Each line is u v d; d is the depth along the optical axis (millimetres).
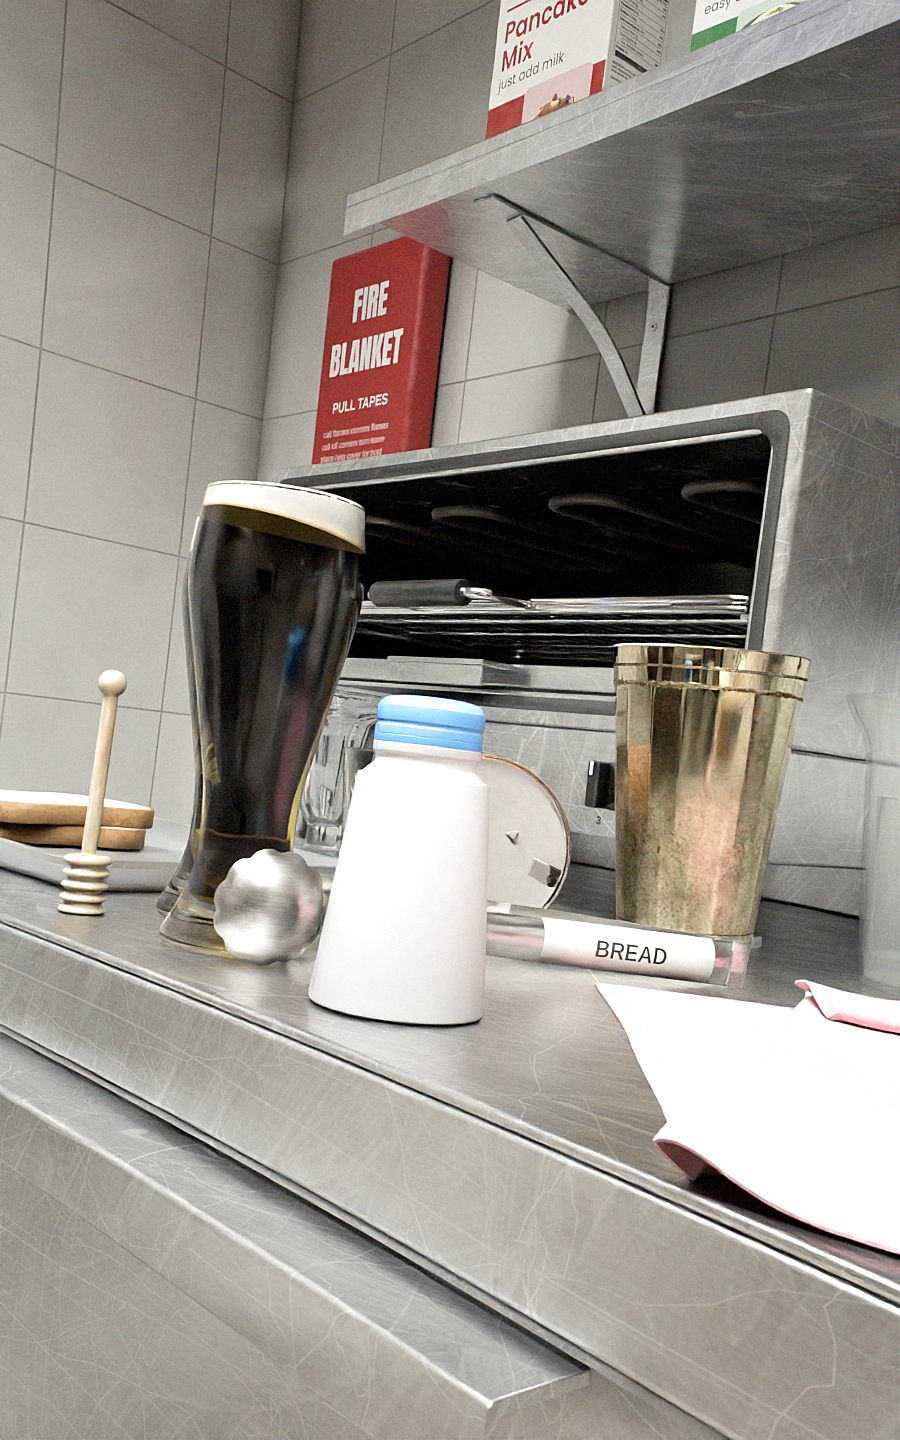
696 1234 299
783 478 734
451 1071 383
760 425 748
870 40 848
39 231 1568
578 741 828
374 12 1658
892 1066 454
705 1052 448
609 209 1113
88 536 1625
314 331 1700
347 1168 390
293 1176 409
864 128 950
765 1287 285
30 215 1561
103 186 1615
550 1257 329
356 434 1542
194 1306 451
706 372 1222
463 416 1470
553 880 656
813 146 979
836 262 1133
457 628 1133
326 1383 344
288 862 514
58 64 1575
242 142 1731
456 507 978
